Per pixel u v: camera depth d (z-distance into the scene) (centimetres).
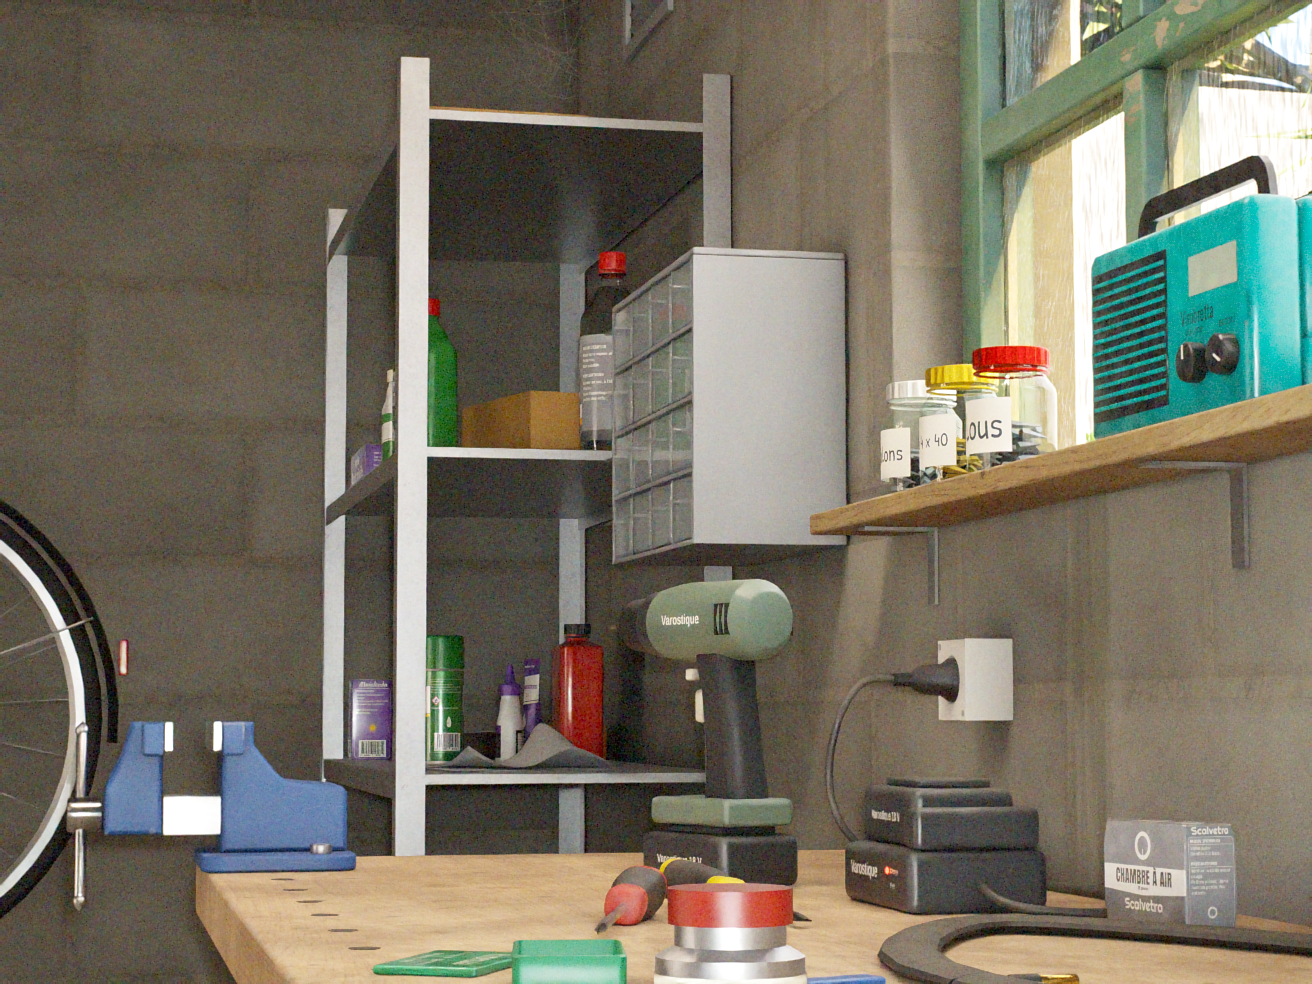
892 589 244.2
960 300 247.3
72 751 347.4
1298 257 160.3
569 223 364.6
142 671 383.8
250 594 388.3
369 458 356.6
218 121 392.8
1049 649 204.4
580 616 393.5
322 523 386.5
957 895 169.0
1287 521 164.4
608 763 312.1
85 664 348.2
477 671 395.1
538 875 208.4
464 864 223.0
